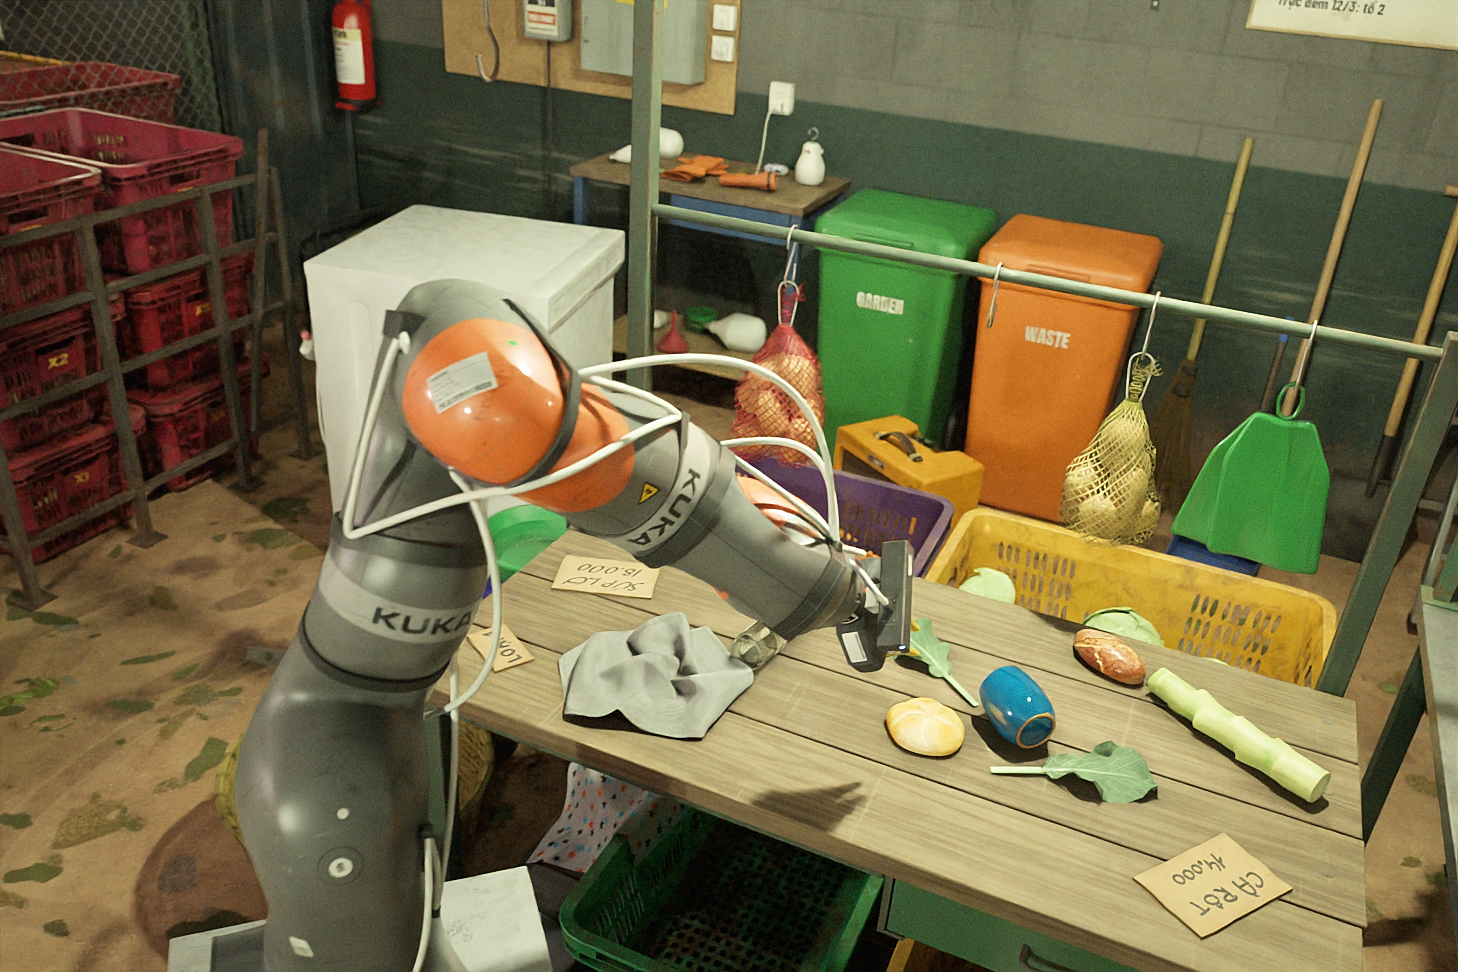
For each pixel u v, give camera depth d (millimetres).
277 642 2976
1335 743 1617
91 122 3619
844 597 1191
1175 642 2353
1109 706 1658
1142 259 3383
